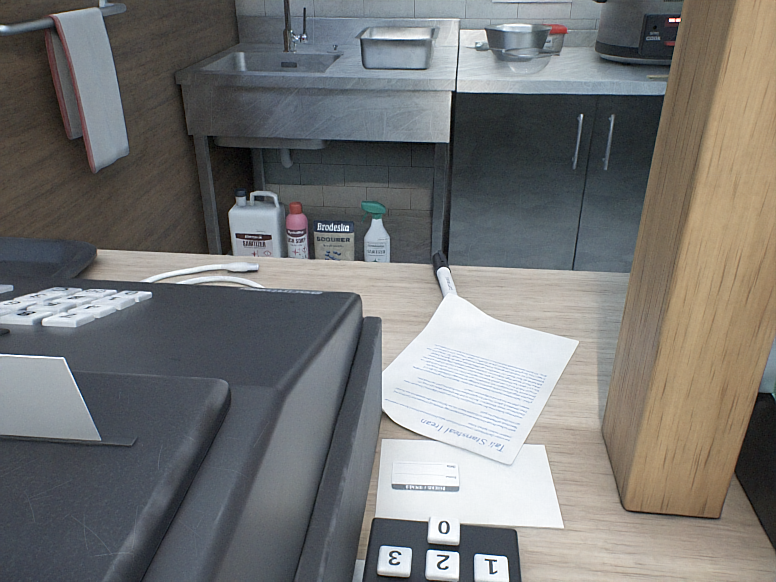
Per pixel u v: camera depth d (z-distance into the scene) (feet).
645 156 7.012
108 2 5.773
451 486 1.634
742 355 1.349
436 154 7.263
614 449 1.668
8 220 4.609
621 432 1.610
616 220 7.358
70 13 4.870
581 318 2.372
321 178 9.917
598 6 8.494
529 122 6.976
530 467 1.698
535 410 1.905
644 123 6.863
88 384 0.832
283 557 0.923
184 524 0.685
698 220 1.232
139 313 1.310
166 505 0.670
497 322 2.342
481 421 1.862
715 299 1.300
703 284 1.288
